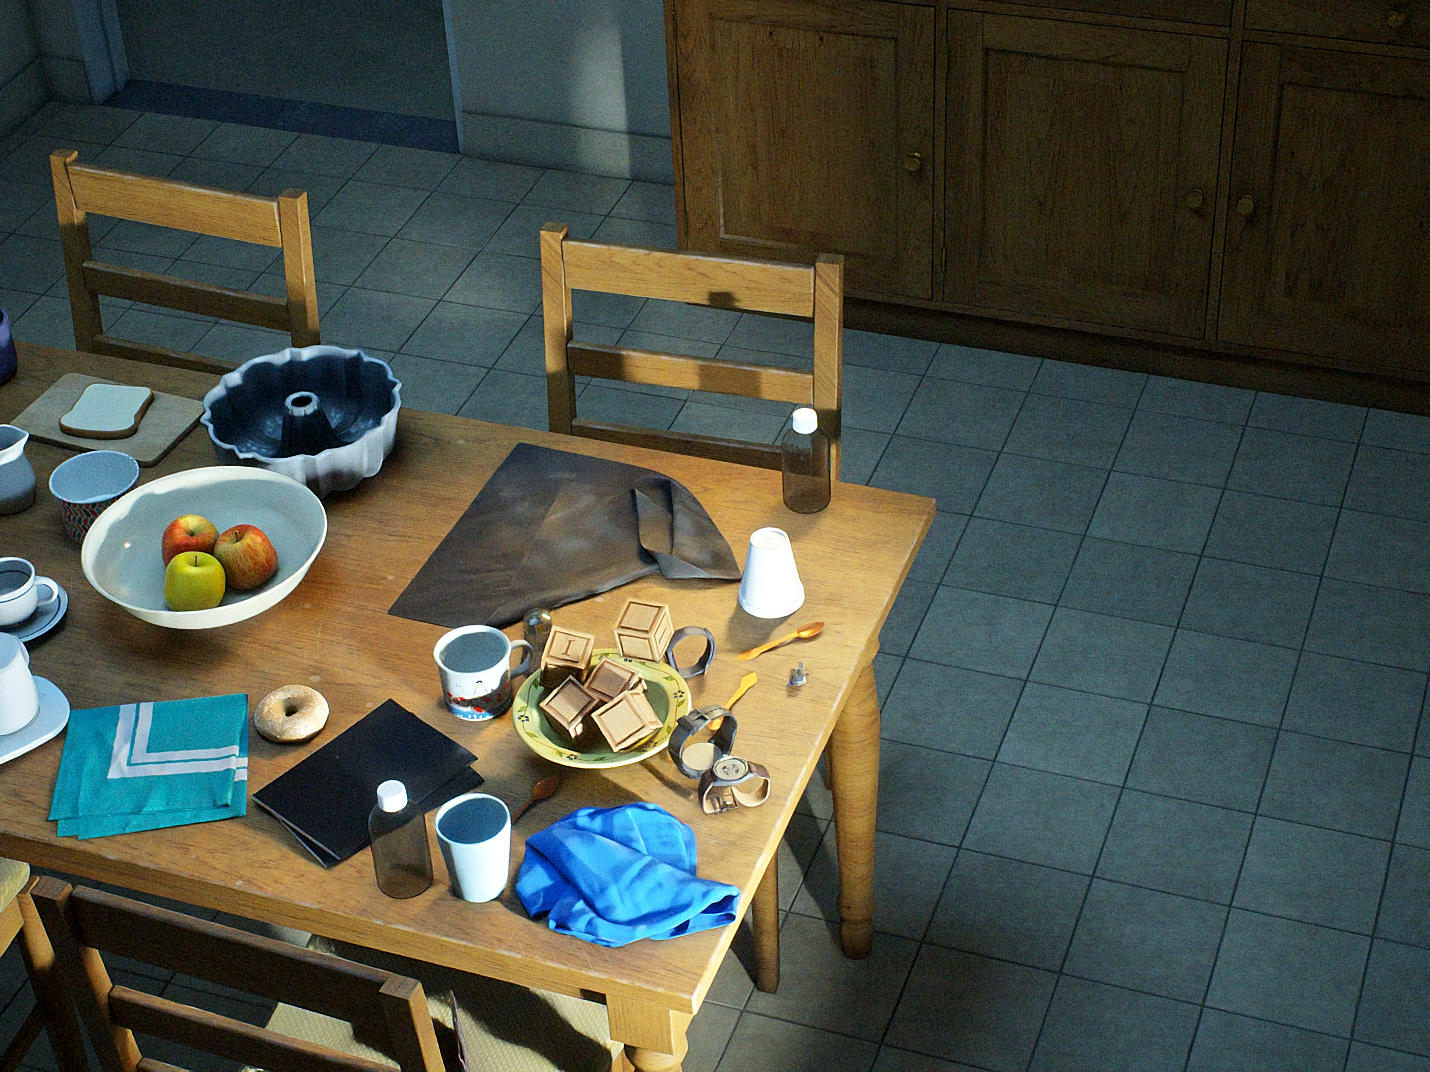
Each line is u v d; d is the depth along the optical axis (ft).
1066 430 15.369
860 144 15.468
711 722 9.609
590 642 9.568
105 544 10.360
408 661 10.019
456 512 10.791
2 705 9.578
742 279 11.243
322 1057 8.349
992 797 12.854
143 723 9.786
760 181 15.881
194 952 8.191
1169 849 12.491
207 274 17.399
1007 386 15.777
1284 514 14.586
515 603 10.249
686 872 8.977
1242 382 15.584
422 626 10.189
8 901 10.579
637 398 15.901
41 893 8.247
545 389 16.039
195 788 9.474
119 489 10.959
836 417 11.461
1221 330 15.328
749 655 9.923
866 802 11.383
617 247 11.353
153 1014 8.586
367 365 11.197
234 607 9.887
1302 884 12.253
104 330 16.893
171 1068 8.875
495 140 18.327
